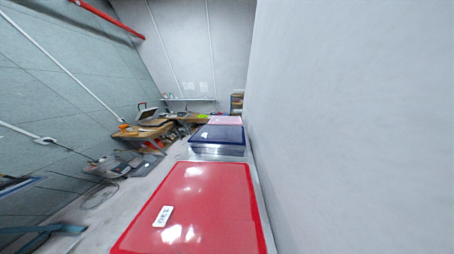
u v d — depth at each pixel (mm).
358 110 68
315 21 110
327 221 85
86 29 1190
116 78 1517
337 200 78
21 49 839
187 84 2200
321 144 94
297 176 126
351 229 68
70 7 1069
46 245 830
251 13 1366
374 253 57
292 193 134
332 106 86
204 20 1450
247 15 1382
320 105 98
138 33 1535
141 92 1934
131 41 1700
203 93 2337
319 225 92
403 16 51
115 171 1240
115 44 1481
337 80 83
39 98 928
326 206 86
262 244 130
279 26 207
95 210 1066
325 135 91
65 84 1065
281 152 169
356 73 70
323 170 91
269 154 223
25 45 854
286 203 146
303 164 116
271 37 253
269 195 210
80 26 1144
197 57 1803
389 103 54
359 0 71
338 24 85
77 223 964
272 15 255
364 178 63
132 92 1765
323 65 97
